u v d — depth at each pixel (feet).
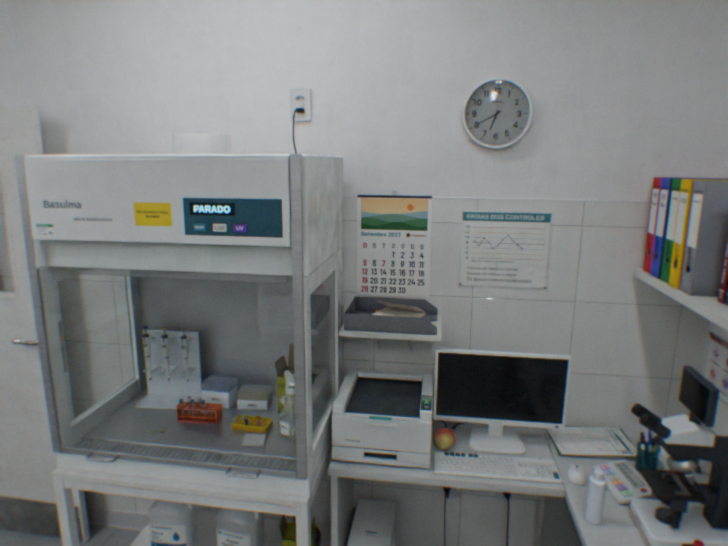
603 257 6.570
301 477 5.383
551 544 7.411
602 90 6.182
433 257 6.908
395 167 6.749
